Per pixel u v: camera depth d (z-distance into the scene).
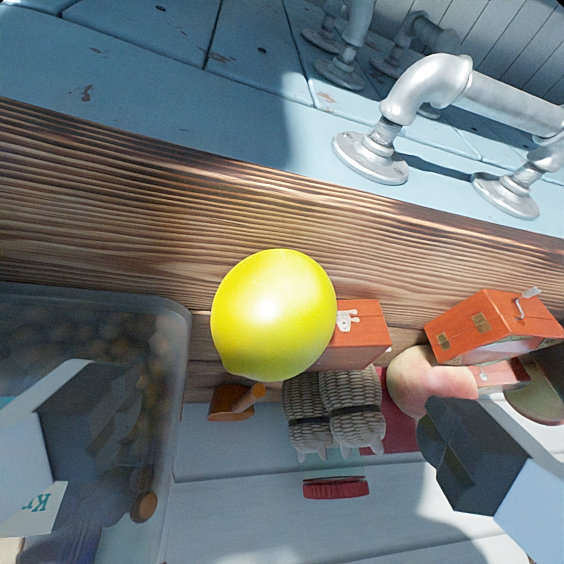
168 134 0.140
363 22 0.268
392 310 0.218
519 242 0.158
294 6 0.490
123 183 0.108
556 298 0.218
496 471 0.052
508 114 0.174
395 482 0.489
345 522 0.432
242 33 0.293
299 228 0.135
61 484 0.111
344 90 0.288
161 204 0.118
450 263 0.169
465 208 0.202
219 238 0.137
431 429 0.067
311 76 0.281
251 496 0.414
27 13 0.169
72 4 0.203
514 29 0.690
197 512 0.386
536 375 0.355
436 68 0.151
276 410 0.499
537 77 0.781
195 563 0.359
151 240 0.135
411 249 0.155
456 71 0.153
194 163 0.108
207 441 0.438
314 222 0.132
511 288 0.200
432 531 0.463
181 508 0.384
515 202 0.241
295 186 0.120
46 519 0.105
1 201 0.112
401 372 0.267
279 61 0.277
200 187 0.112
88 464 0.052
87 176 0.105
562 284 0.200
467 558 0.457
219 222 0.128
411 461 0.520
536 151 0.210
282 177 0.121
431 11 0.651
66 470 0.052
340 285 0.181
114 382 0.057
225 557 0.370
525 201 0.234
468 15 0.662
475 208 0.207
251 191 0.115
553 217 0.246
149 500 0.120
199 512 0.387
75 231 0.127
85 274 0.154
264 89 0.227
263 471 0.437
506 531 0.054
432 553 0.446
